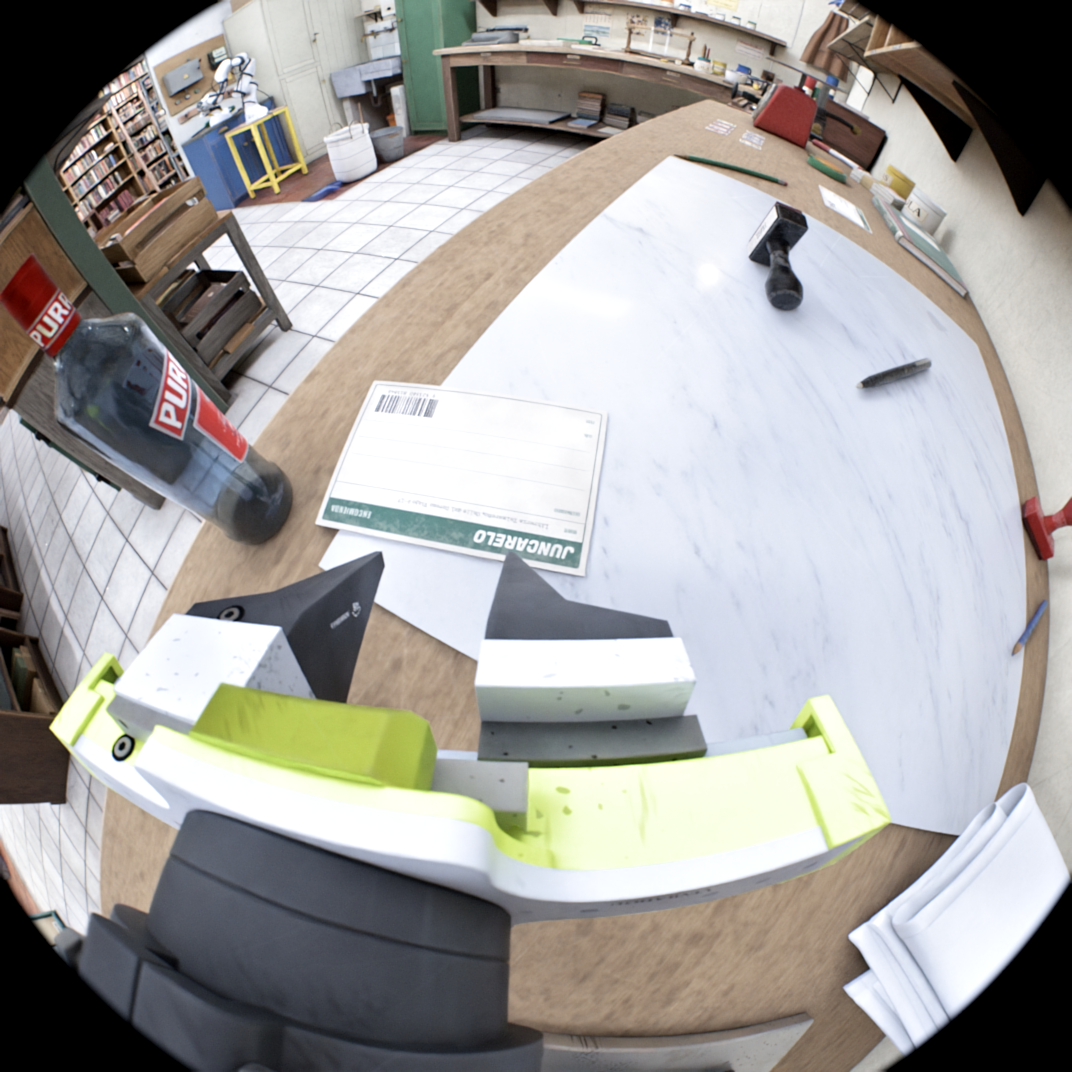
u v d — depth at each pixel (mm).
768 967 98
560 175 269
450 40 1291
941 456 185
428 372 187
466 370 185
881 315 229
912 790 123
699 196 265
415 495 163
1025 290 174
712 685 143
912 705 137
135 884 91
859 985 70
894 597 155
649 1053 74
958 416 201
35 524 1088
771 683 143
